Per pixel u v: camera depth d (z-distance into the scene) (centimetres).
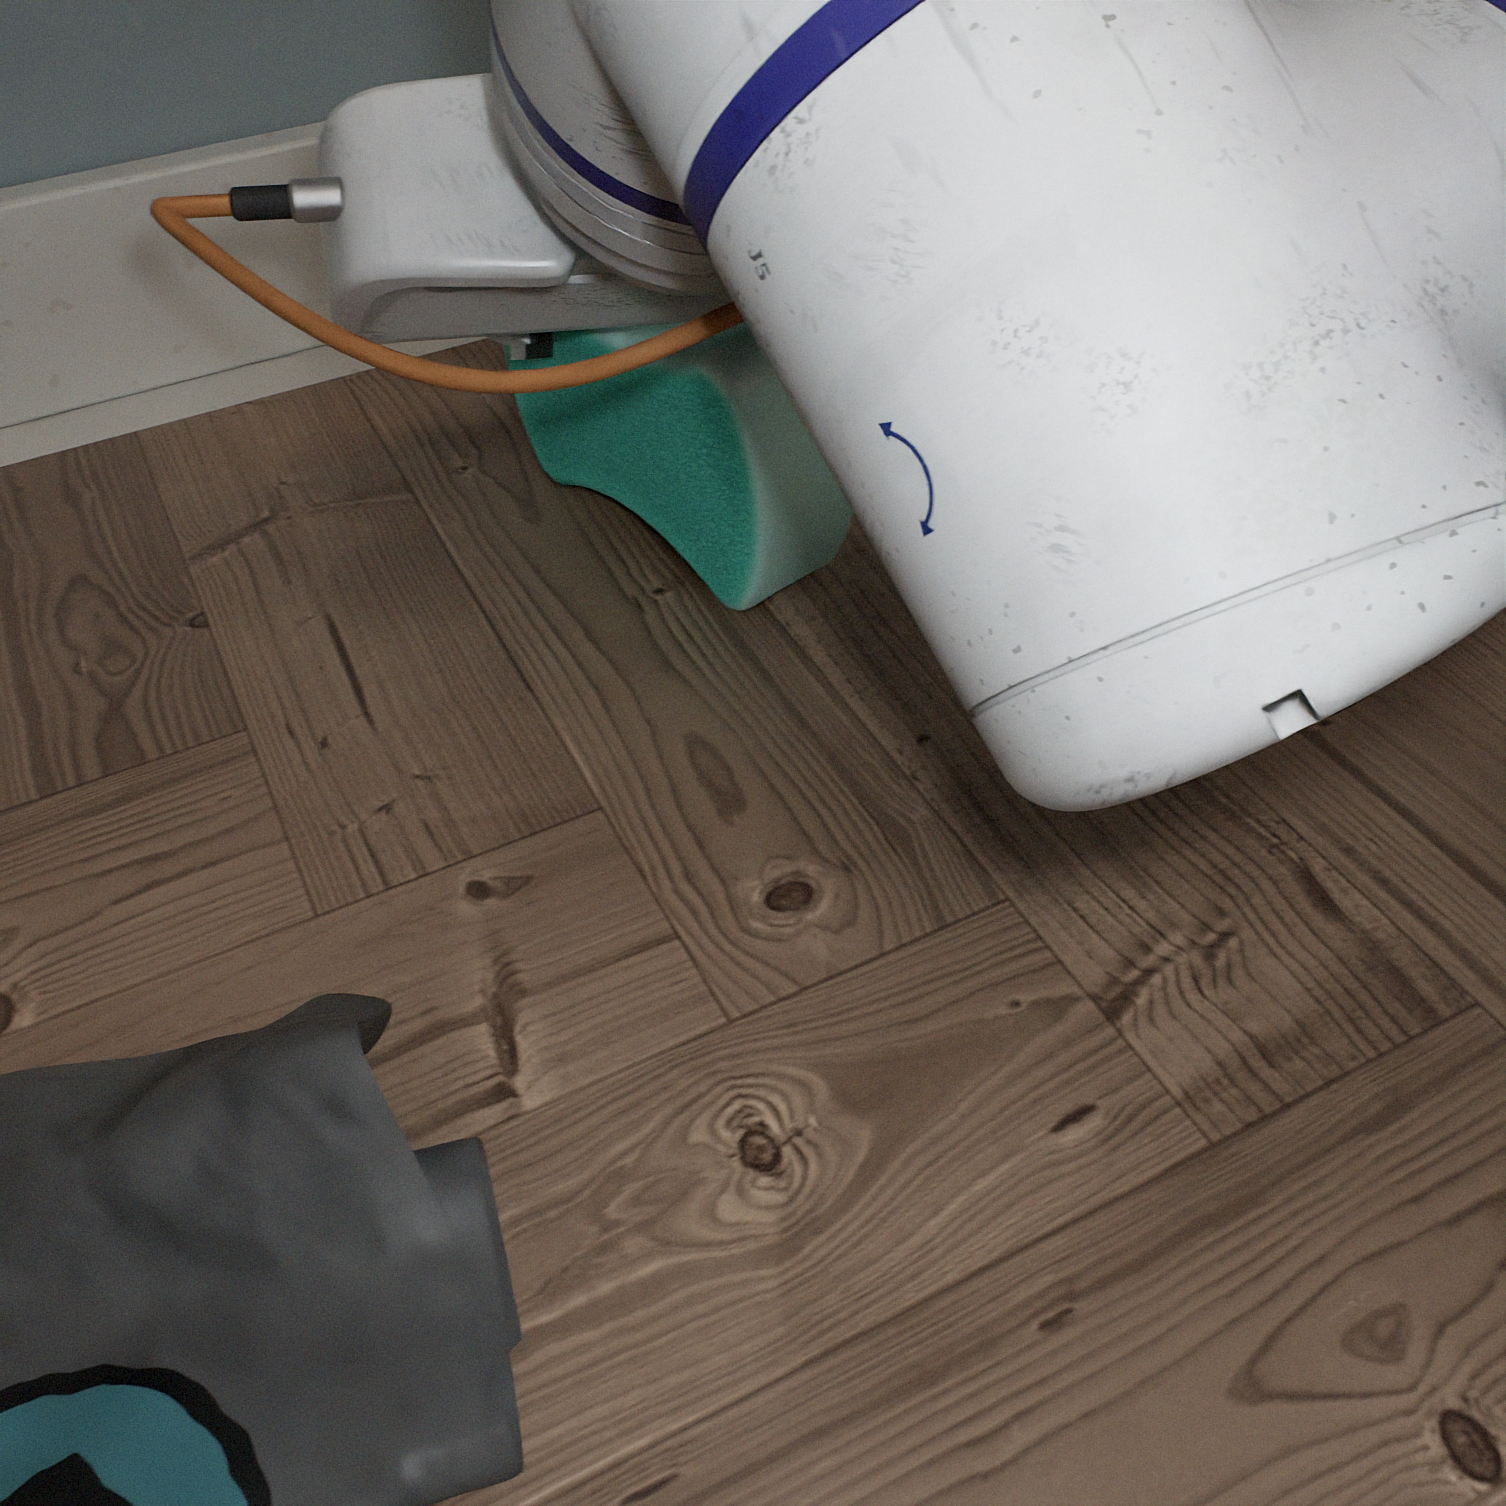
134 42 56.1
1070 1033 37.5
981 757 44.8
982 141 20.5
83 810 44.3
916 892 41.0
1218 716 21.0
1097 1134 35.4
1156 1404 30.8
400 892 41.6
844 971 39.1
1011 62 20.3
